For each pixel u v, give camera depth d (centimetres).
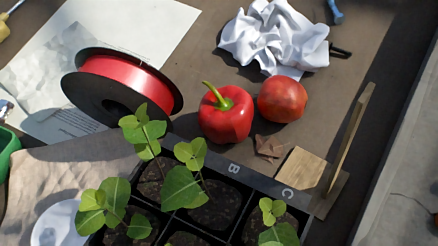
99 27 77.5
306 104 67.6
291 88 61.1
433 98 165.0
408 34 72.7
